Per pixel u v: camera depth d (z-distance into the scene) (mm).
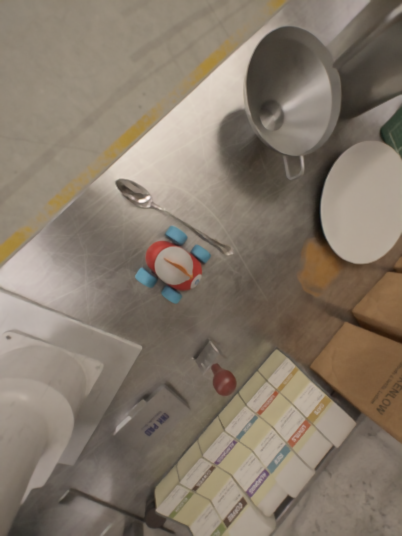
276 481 374
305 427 386
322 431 372
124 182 294
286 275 407
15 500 171
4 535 157
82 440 333
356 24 298
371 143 395
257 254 382
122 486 375
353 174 406
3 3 865
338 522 381
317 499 417
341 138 396
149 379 359
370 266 468
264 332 413
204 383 391
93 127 1018
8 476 172
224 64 317
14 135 938
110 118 1032
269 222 379
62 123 981
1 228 975
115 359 328
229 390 286
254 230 373
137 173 306
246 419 380
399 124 426
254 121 293
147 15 1012
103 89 1006
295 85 312
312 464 373
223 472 384
